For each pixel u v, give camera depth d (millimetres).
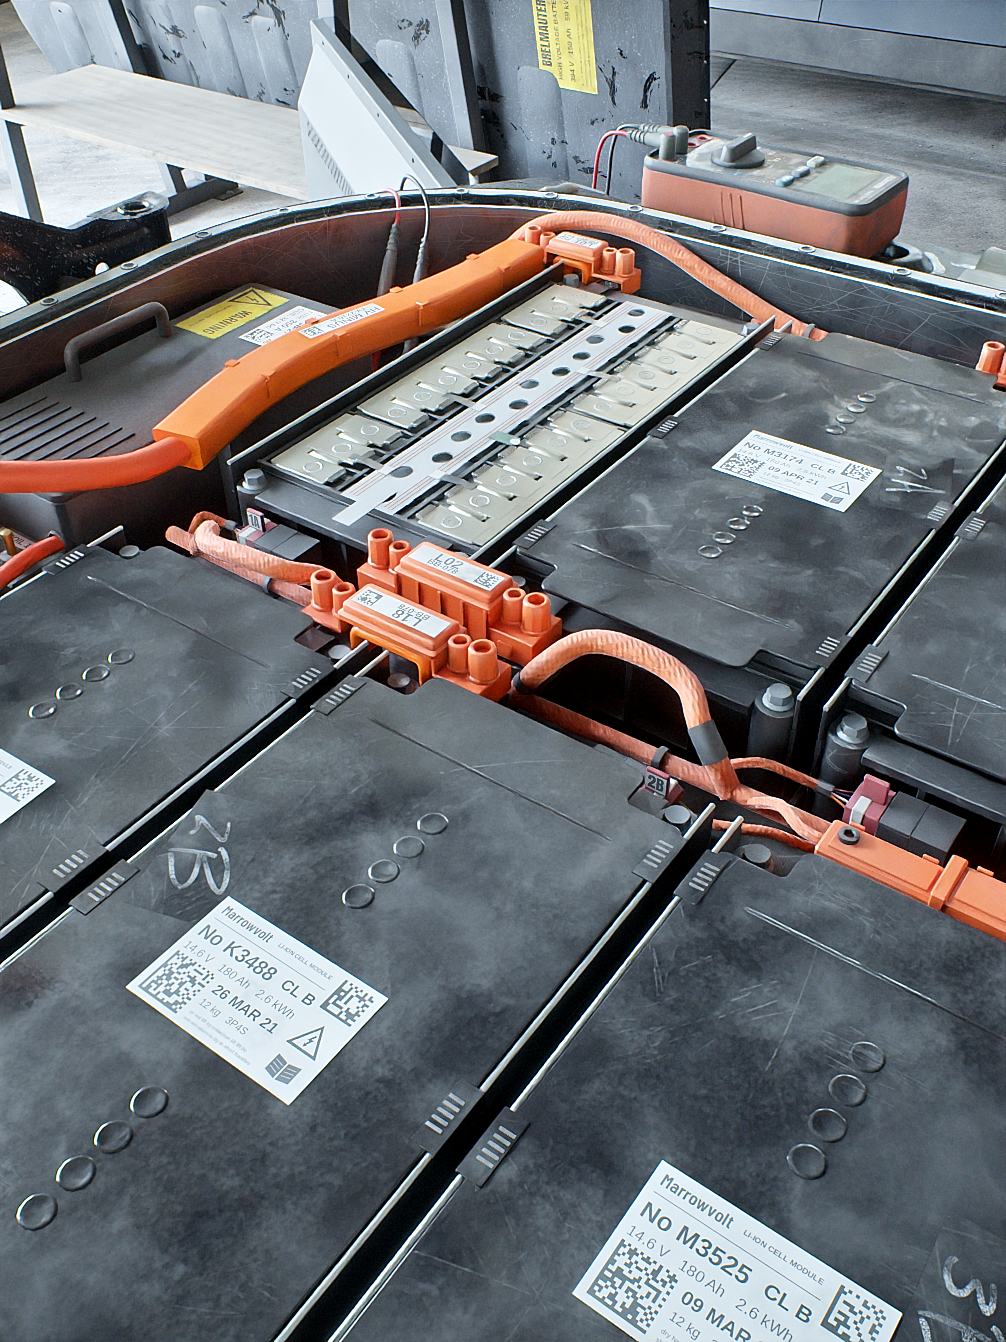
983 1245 374
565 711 600
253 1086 418
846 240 935
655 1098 412
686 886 479
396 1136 403
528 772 527
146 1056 427
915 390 771
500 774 526
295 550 697
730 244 942
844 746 557
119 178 3628
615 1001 441
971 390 770
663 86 2351
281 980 449
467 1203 386
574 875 484
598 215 966
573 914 470
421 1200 406
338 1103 413
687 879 481
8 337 843
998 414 747
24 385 857
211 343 887
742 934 462
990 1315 359
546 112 2545
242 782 525
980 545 646
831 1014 435
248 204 3456
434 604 630
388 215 1007
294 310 925
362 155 1842
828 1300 362
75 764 535
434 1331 358
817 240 948
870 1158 395
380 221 1008
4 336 844
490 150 2701
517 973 450
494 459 743
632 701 628
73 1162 398
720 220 992
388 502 702
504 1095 434
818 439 729
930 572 630
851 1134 401
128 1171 396
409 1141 402
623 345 843
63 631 604
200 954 459
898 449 719
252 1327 360
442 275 898
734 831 503
